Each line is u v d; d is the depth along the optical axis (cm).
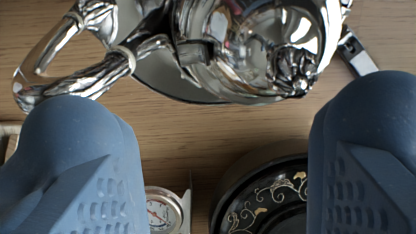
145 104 49.9
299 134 52.8
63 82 24.5
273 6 22.9
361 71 47.8
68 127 9.2
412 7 46.8
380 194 7.5
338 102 9.0
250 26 23.1
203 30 25.4
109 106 49.7
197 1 24.9
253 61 23.5
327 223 9.9
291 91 21.8
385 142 8.5
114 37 35.6
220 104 38.8
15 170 9.6
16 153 9.9
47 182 8.9
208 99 38.6
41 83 24.8
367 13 46.8
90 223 8.7
